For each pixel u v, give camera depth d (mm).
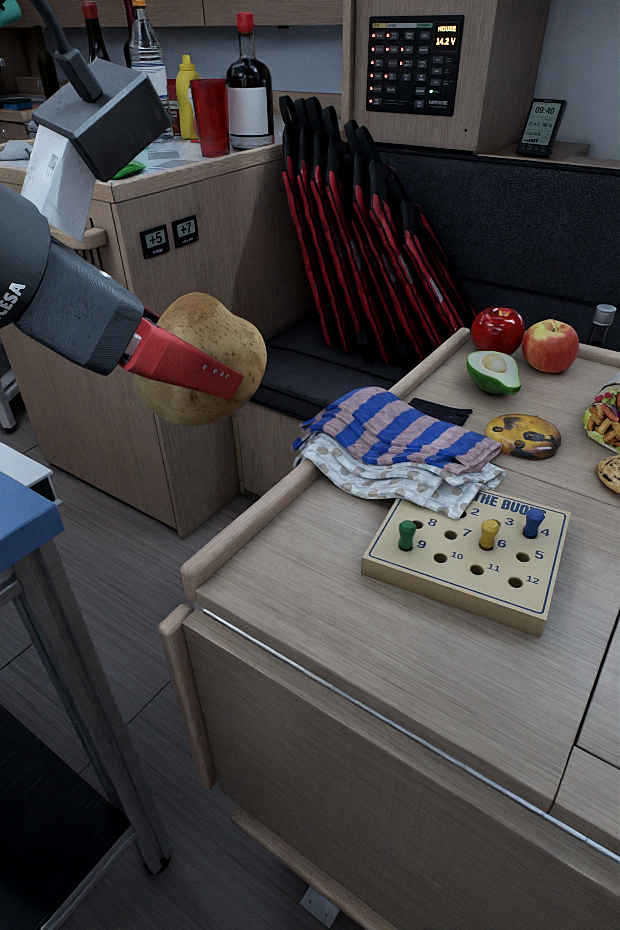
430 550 583
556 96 1687
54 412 1715
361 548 620
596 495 684
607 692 485
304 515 662
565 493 688
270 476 1692
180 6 1993
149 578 1551
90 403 1568
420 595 569
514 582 558
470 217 1531
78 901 822
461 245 1577
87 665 667
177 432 1489
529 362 921
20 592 553
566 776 432
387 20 1472
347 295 1426
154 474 1567
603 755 444
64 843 840
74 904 816
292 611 555
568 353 884
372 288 1413
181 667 607
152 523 1721
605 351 942
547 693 485
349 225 1311
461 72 1440
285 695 527
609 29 1547
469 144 1513
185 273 1329
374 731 486
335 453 710
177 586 1528
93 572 1570
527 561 579
